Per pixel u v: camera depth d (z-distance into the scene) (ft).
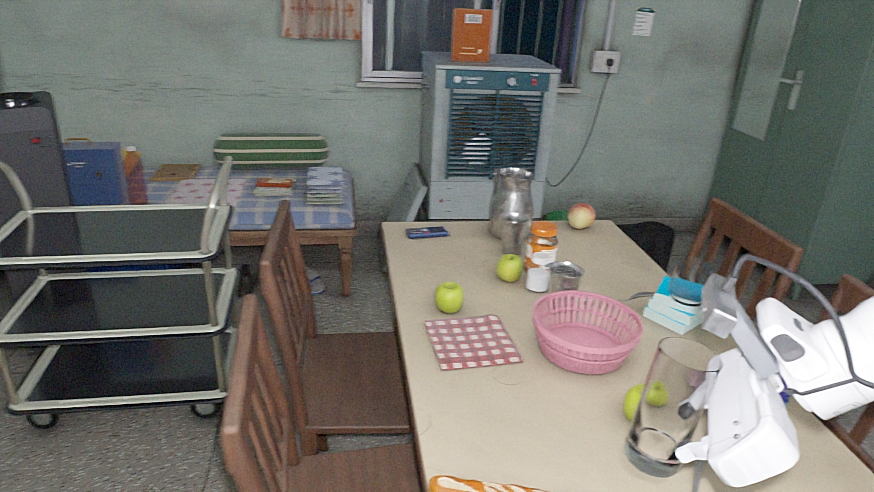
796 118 9.827
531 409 3.487
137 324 6.106
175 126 10.214
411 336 4.122
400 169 11.174
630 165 11.870
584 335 4.224
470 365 3.826
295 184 9.738
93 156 8.085
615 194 12.095
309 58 10.088
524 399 3.568
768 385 2.048
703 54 11.123
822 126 9.269
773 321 1.872
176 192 9.081
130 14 9.362
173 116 10.138
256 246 10.922
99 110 9.899
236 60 9.917
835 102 8.991
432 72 9.072
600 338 4.198
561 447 3.212
